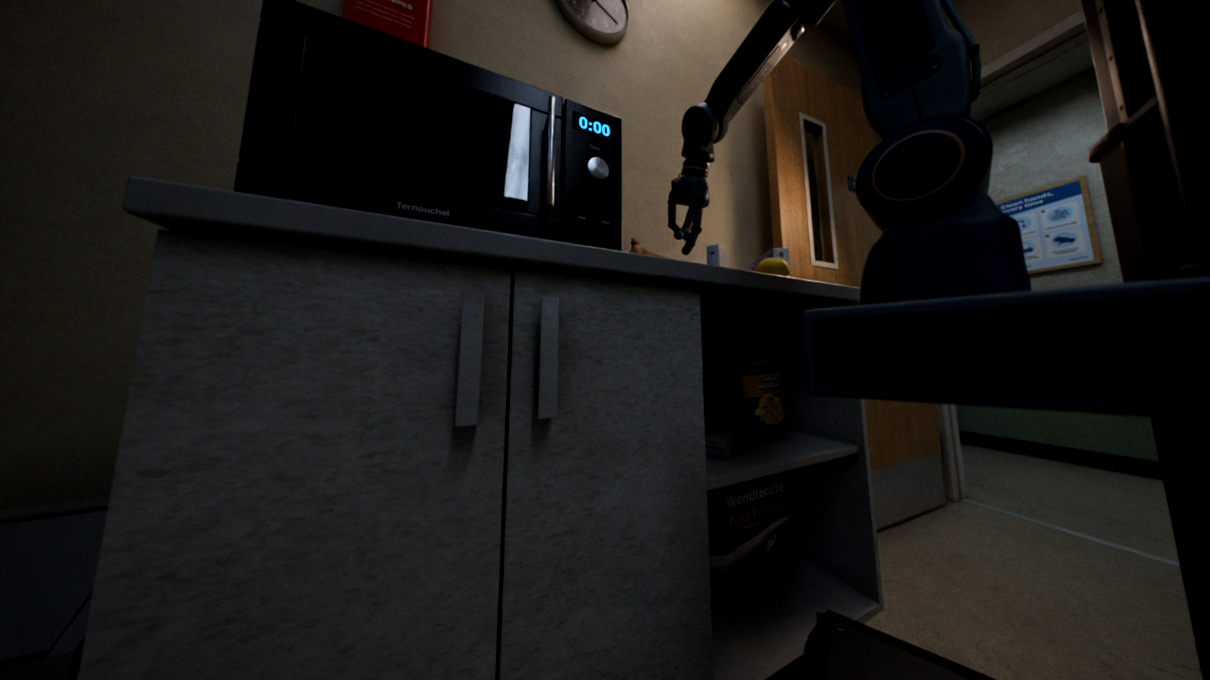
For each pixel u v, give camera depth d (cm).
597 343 47.2
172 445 28.2
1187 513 30.0
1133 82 32.1
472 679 35.9
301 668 30.2
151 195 27.6
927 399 23.1
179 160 64.1
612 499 45.5
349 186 39.1
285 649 29.8
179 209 28.3
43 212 56.0
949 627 82.1
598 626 42.7
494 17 96.6
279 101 37.0
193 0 67.6
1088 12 36.8
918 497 138.6
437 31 88.8
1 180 54.5
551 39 104.4
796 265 122.9
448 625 35.5
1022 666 71.7
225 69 68.6
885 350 24.7
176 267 29.5
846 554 79.9
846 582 79.7
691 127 64.2
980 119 244.8
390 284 36.6
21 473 52.2
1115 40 33.3
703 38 137.0
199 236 30.3
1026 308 20.5
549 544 41.1
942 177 33.0
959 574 101.7
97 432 56.0
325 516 32.1
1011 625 82.5
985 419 237.8
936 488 145.2
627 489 46.7
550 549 41.1
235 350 30.6
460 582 36.5
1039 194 217.8
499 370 40.8
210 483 28.9
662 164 119.3
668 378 52.0
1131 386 17.9
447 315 38.9
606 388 47.0
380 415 34.9
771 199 126.7
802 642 63.5
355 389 34.2
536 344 43.2
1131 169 32.4
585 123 54.7
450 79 45.7
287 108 37.3
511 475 40.1
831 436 84.6
